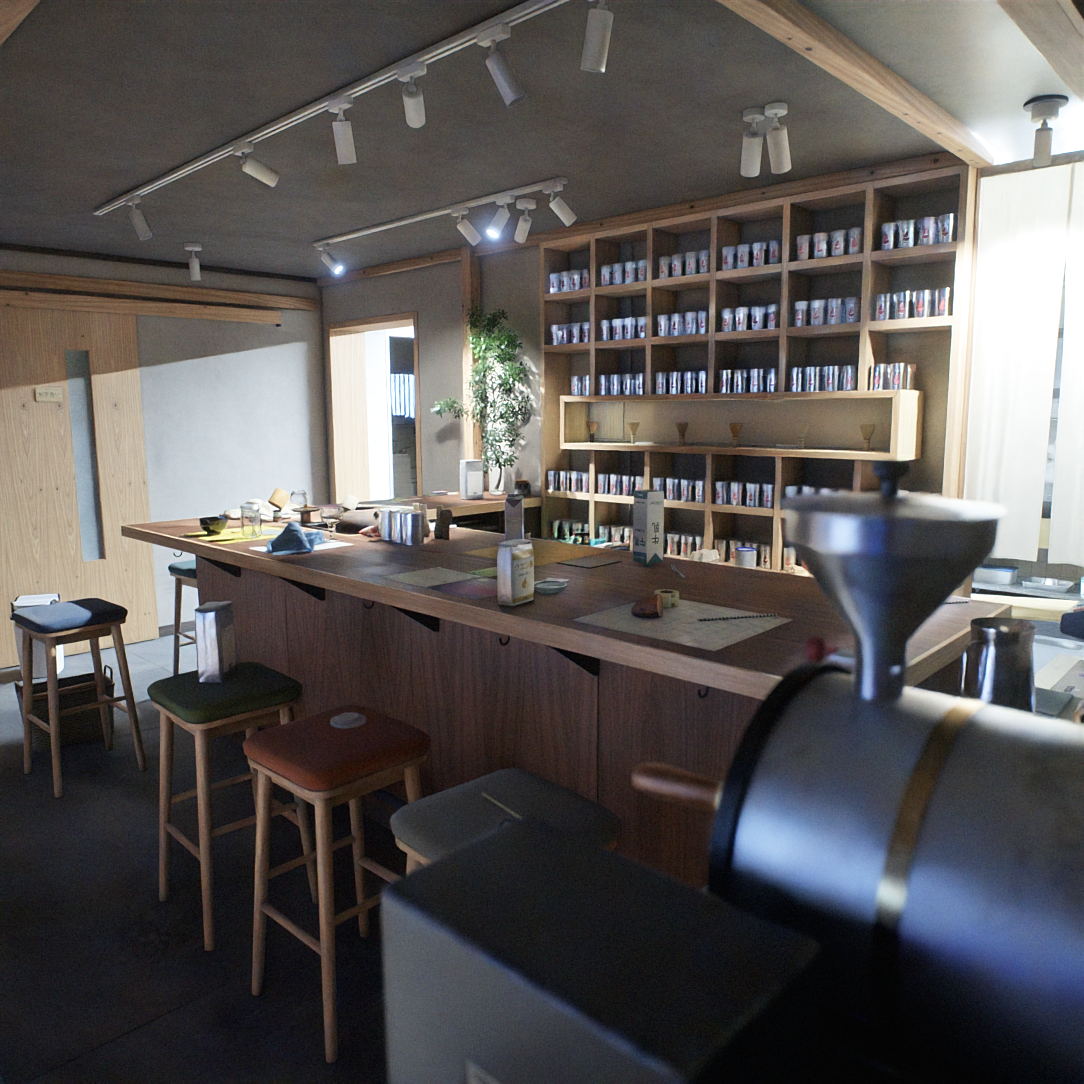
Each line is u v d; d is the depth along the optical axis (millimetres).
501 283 4755
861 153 3080
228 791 3201
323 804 1811
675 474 4294
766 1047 401
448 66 2285
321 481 6162
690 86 2438
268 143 2929
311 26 2031
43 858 2706
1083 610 1236
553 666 2246
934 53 2194
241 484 5715
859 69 2170
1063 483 3028
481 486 4578
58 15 1939
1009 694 1443
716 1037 373
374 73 2322
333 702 3041
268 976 2140
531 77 2367
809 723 536
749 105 2592
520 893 489
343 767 1811
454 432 5176
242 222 4157
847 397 3368
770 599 2136
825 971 492
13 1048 1879
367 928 2299
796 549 536
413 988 484
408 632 2677
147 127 2737
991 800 449
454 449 5194
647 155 3112
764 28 1925
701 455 4175
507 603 2076
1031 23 1061
